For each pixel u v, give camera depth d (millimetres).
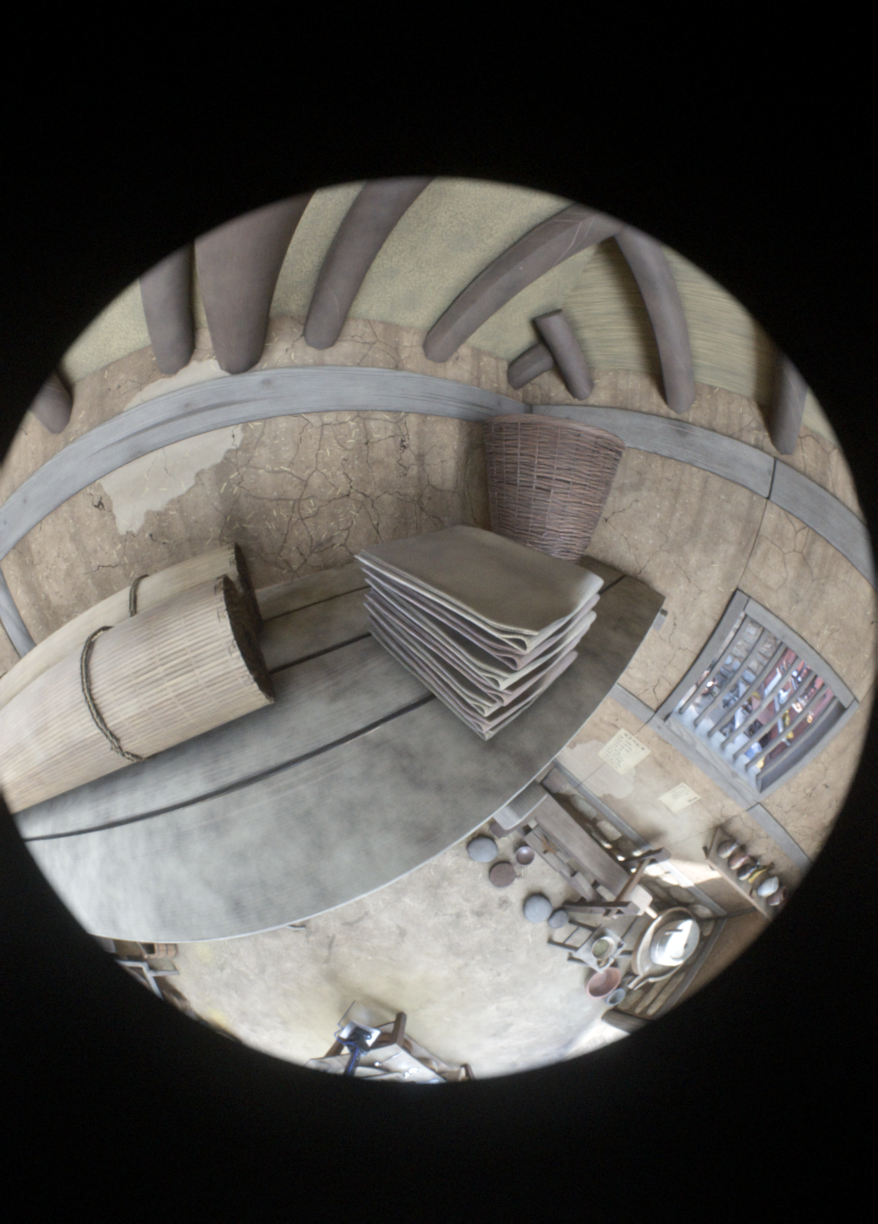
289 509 649
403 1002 460
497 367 696
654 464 572
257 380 373
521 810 266
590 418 672
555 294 284
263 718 340
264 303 138
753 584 392
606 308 246
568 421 399
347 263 148
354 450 657
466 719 348
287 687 395
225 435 424
